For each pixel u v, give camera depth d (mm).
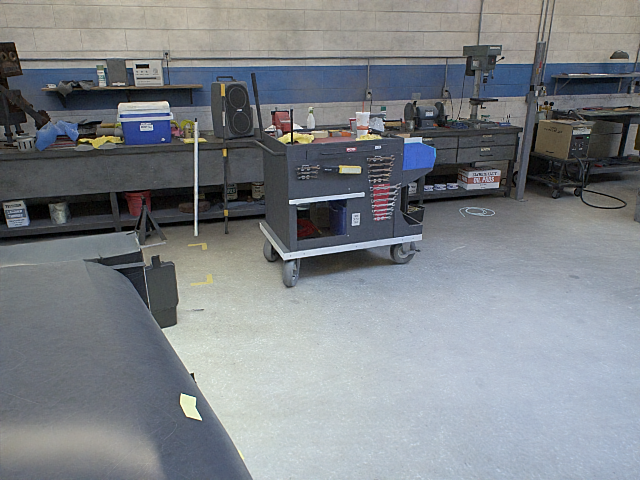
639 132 6561
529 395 2331
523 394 2338
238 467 723
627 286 3427
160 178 4408
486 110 6067
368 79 5495
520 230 4542
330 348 2717
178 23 4795
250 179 4643
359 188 3334
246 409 2249
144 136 4322
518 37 5852
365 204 3393
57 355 850
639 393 2340
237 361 2606
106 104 4862
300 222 3862
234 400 2309
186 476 629
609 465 1930
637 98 6647
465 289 3397
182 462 651
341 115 5572
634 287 3412
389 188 3396
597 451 1999
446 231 4528
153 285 2742
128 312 1081
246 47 5043
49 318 979
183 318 3040
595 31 6115
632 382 2420
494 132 5180
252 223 4778
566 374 2483
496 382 2425
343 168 3202
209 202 4827
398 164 3378
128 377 807
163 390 803
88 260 1359
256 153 4574
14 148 4154
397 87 5644
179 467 640
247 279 3570
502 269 3712
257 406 2268
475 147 5219
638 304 3178
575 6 5922
